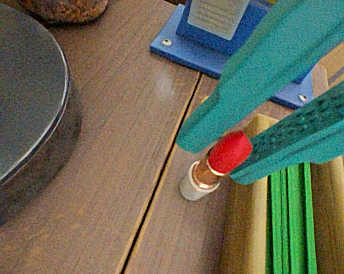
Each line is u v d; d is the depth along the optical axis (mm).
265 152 76
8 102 91
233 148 65
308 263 98
